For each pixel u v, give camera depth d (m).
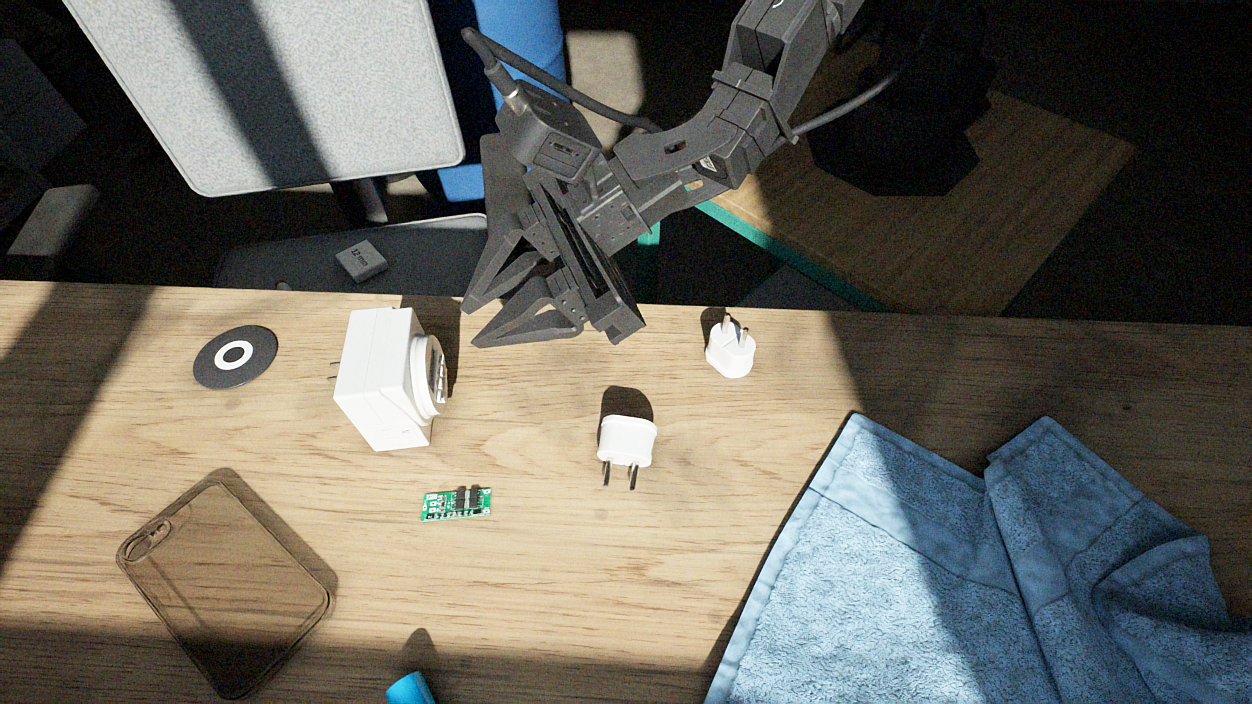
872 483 0.413
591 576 0.380
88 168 1.876
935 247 0.640
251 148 0.866
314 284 0.917
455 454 0.434
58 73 2.096
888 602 0.365
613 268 0.386
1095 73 2.176
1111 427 0.443
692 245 1.636
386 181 1.797
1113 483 0.412
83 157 1.913
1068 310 1.480
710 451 0.434
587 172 0.331
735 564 0.384
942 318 0.509
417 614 0.367
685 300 1.512
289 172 0.906
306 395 0.467
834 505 0.404
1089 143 0.754
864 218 0.670
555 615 0.366
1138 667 0.330
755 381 0.471
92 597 0.375
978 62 0.774
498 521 0.403
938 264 0.624
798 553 0.384
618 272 0.398
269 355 0.488
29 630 0.364
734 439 0.440
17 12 1.371
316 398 0.465
